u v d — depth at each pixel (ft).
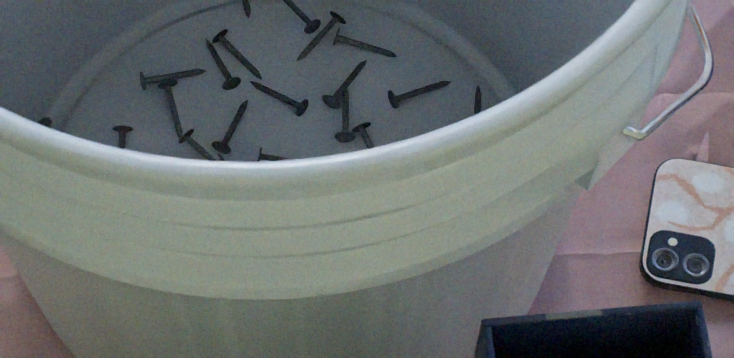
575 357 2.065
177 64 3.095
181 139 3.008
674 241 2.962
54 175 1.829
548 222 2.335
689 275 2.936
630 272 2.971
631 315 1.944
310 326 2.237
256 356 2.356
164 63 3.095
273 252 1.899
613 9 2.480
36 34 2.888
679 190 3.003
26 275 2.495
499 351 2.017
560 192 2.042
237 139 3.037
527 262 2.440
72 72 3.079
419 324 2.358
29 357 2.900
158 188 1.800
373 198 1.823
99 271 2.007
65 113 3.069
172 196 1.814
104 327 2.423
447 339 2.507
